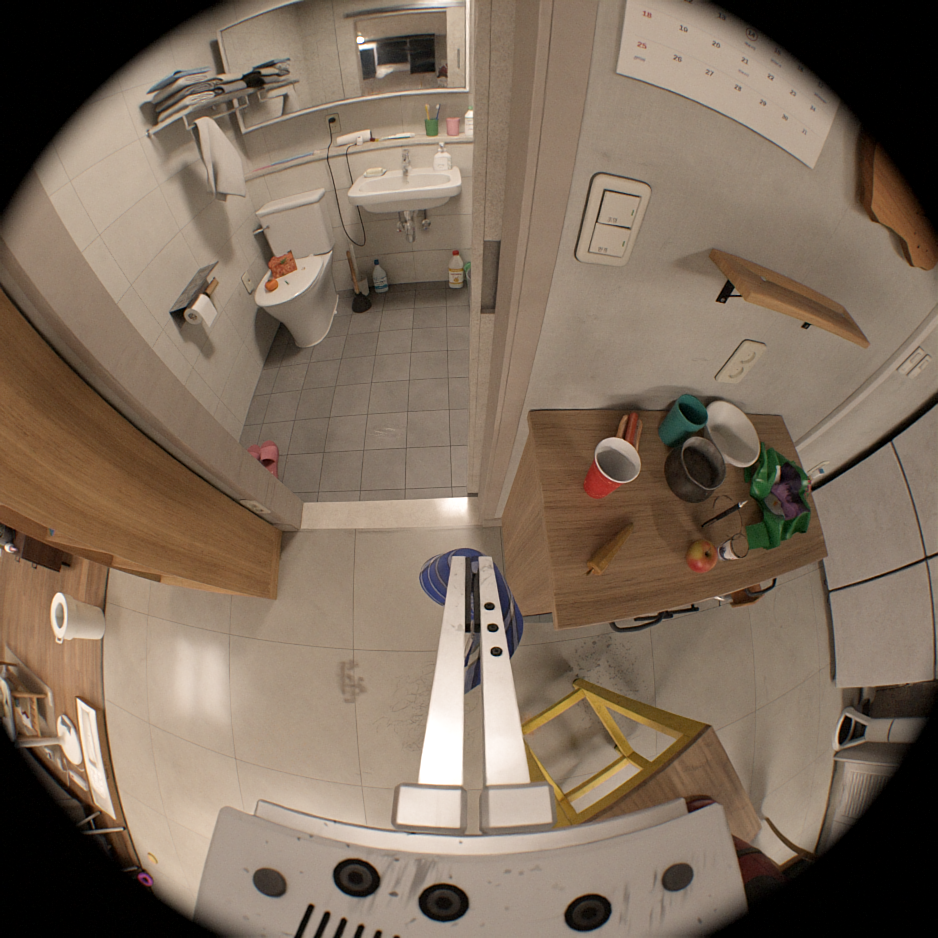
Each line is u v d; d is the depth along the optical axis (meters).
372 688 1.104
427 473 1.493
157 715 0.919
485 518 1.312
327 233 1.559
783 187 0.199
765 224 0.259
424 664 1.153
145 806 0.620
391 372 1.743
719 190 0.240
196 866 0.502
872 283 0.252
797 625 1.104
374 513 1.413
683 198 0.265
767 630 1.120
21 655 0.772
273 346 1.871
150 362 0.537
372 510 1.419
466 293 2.041
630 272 0.379
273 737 0.975
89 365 0.380
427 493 1.453
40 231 0.148
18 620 0.892
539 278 0.395
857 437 0.819
